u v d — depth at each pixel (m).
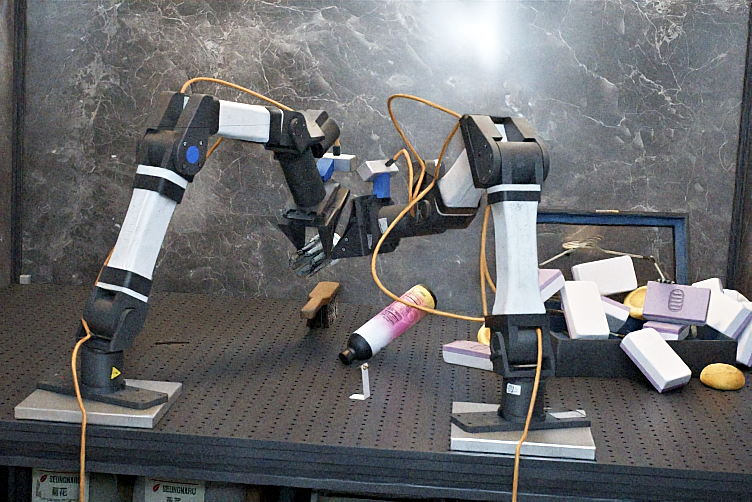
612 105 2.878
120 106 2.948
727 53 2.846
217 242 2.978
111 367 2.058
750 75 2.834
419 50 2.888
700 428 2.142
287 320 2.778
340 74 2.906
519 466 1.948
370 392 2.255
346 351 2.421
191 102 2.117
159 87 2.937
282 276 2.979
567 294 2.507
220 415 2.077
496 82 2.887
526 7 2.860
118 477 3.673
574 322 2.476
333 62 2.904
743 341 2.543
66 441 1.987
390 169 2.414
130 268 2.069
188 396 2.173
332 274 2.971
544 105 2.887
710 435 2.106
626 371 2.445
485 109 2.897
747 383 2.448
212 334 2.615
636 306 2.612
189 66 2.926
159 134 2.124
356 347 2.423
